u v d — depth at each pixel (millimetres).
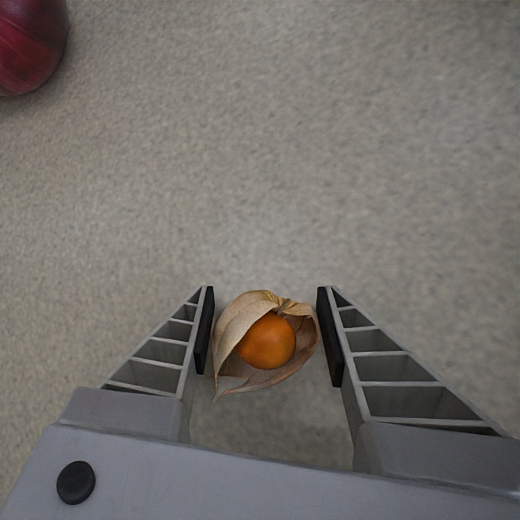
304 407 112
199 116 141
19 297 163
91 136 161
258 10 138
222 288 127
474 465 56
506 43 105
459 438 60
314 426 110
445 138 108
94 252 151
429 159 109
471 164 104
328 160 120
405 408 75
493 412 94
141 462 56
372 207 113
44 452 61
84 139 162
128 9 164
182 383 84
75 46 173
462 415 68
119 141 154
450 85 109
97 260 150
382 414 77
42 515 52
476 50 108
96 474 56
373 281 109
